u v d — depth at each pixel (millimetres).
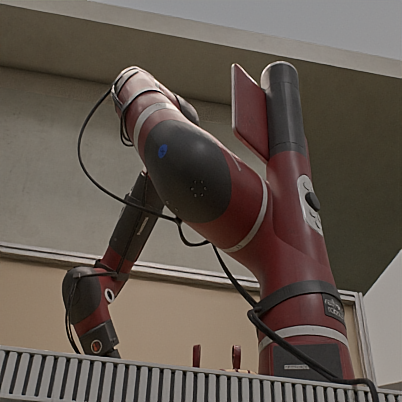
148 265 2019
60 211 2201
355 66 2582
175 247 2206
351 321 2113
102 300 1068
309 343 628
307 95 2703
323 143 2970
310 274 698
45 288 1921
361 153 3022
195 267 2170
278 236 770
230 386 504
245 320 2017
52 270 1967
